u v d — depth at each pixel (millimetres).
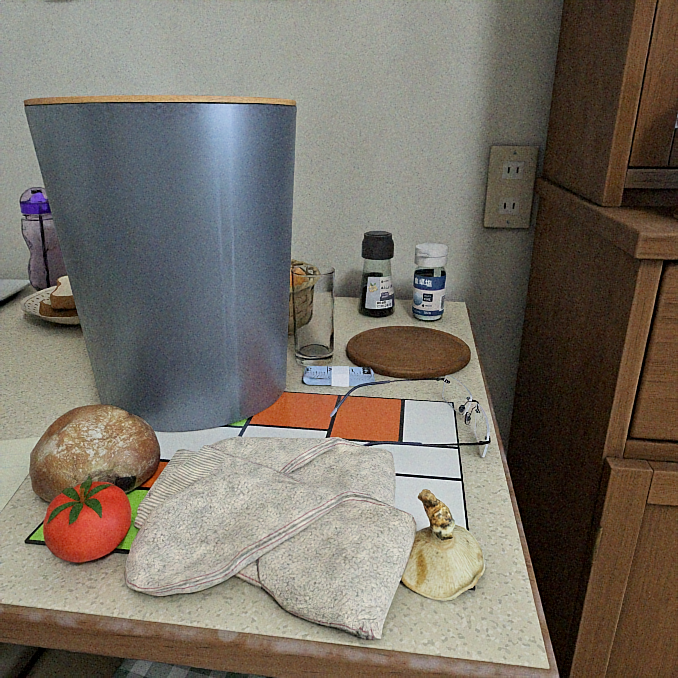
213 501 412
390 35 879
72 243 510
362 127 932
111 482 457
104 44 942
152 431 497
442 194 952
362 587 349
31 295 909
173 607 366
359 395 644
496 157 912
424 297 855
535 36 853
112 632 357
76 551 381
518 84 879
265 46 909
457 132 915
